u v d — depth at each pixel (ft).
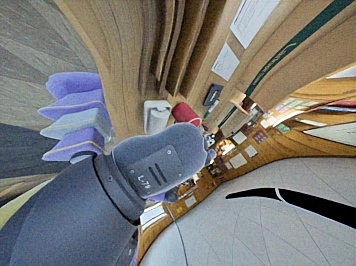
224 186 9.110
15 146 2.582
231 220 3.516
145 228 5.794
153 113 0.759
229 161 9.870
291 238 2.544
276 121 5.210
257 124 6.295
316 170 3.804
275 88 0.828
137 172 0.174
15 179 3.487
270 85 0.869
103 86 0.493
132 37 0.377
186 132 0.240
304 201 2.836
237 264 2.593
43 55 1.625
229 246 2.873
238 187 6.363
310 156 4.454
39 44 1.564
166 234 5.189
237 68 1.009
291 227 2.665
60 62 1.694
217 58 0.756
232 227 3.236
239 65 0.975
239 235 2.935
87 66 1.834
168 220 6.470
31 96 1.925
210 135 2.720
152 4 0.282
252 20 0.610
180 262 3.433
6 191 3.534
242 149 8.297
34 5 1.420
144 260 4.761
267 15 0.655
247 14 0.562
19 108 2.028
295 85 0.724
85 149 1.191
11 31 1.498
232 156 9.455
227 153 9.756
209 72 0.880
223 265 2.709
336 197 3.008
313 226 2.621
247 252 2.627
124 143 0.197
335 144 4.114
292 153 4.841
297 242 2.491
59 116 1.380
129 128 0.949
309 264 2.307
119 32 0.346
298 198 2.923
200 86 0.994
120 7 0.317
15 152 2.708
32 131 2.402
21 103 1.977
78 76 1.657
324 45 0.681
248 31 0.653
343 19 0.672
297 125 4.530
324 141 4.208
